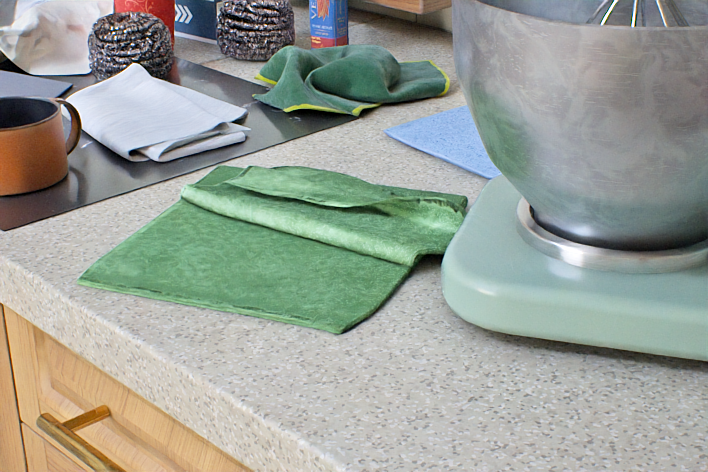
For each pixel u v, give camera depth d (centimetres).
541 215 75.0
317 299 77.4
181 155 101.2
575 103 64.8
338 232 83.4
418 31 135.2
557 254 73.4
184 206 91.6
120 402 87.8
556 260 73.4
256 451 67.6
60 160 96.7
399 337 73.8
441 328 74.7
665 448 62.8
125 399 87.5
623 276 71.3
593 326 69.5
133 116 105.2
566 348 72.1
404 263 80.9
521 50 65.6
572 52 63.8
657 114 63.8
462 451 63.0
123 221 90.4
